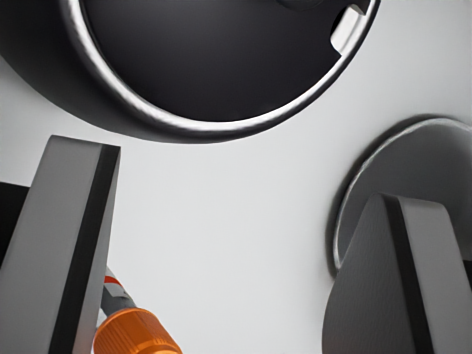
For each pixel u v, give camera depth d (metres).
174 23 0.137
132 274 0.243
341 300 0.079
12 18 0.142
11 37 0.148
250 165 0.250
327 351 0.081
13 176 0.209
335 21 0.185
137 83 0.143
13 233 0.056
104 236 0.067
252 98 0.155
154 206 0.237
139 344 0.156
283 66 0.154
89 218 0.060
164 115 0.151
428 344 0.056
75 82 0.143
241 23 0.143
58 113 0.209
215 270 0.260
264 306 0.279
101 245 0.065
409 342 0.057
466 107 0.295
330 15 0.154
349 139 0.269
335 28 0.168
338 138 0.266
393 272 0.064
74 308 0.052
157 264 0.246
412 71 0.272
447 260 0.065
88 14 0.133
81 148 0.067
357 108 0.265
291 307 0.286
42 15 0.134
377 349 0.064
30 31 0.140
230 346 0.278
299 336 0.295
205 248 0.254
